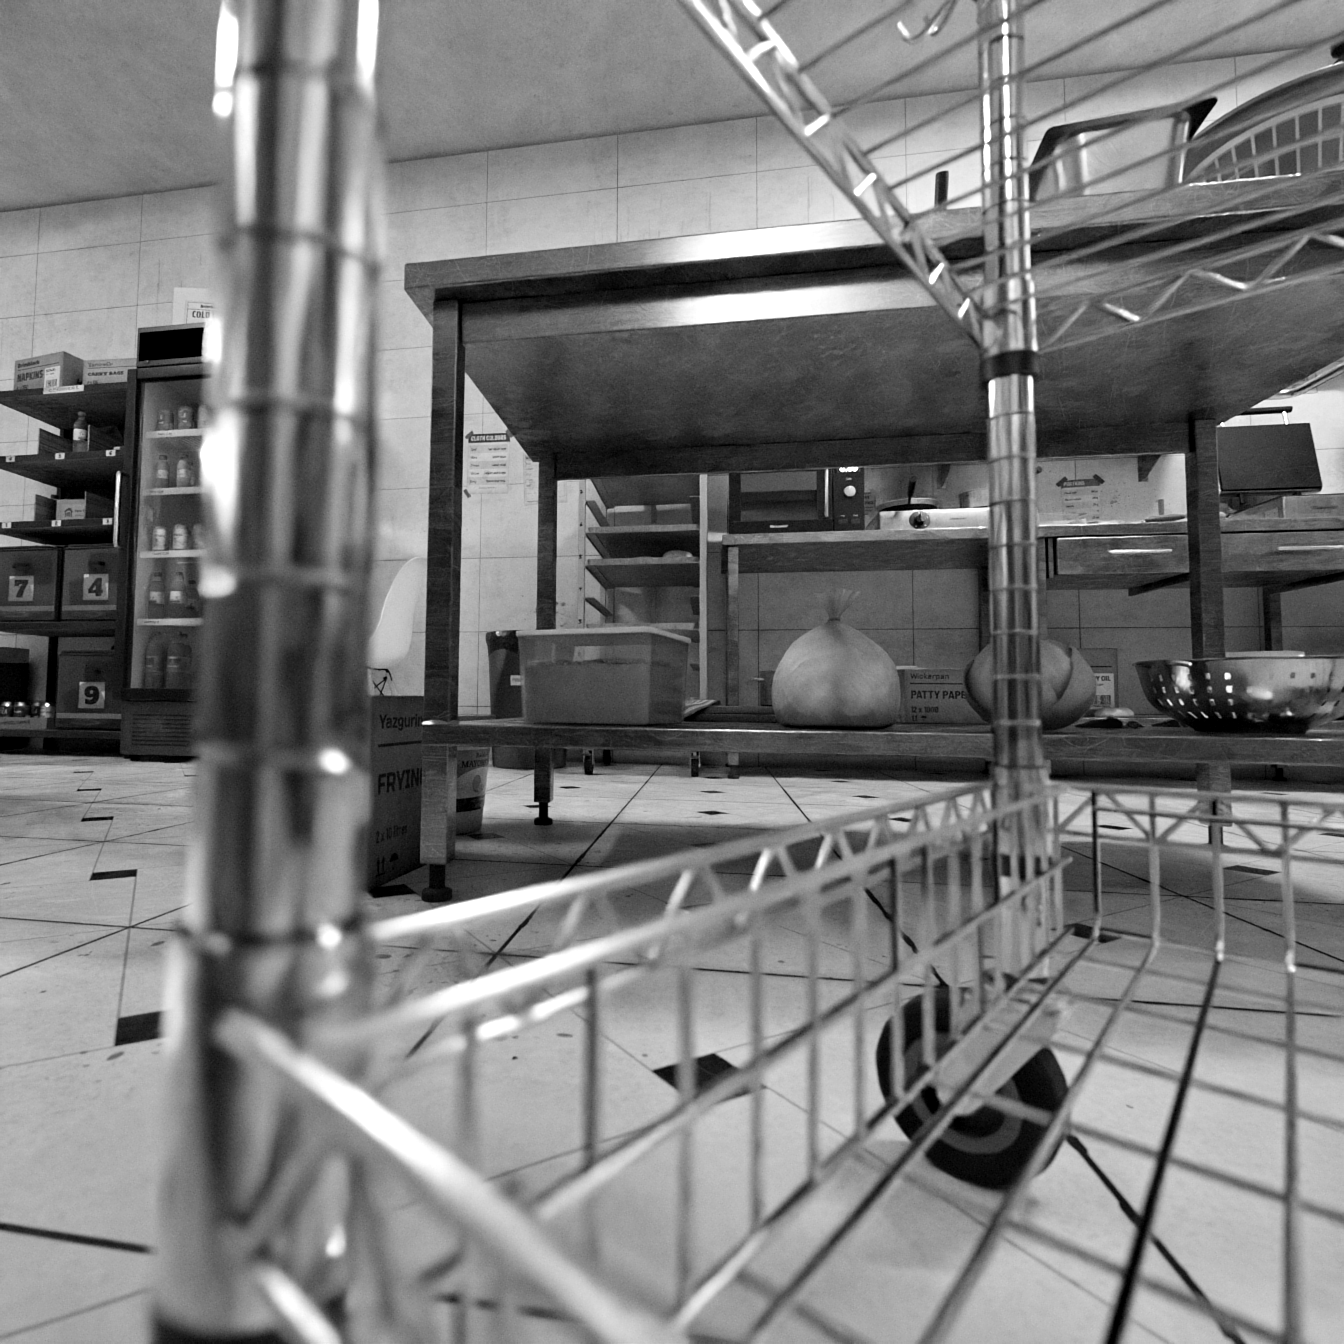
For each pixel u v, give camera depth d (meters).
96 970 0.739
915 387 1.326
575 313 1.030
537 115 3.458
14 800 1.944
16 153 3.736
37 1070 0.539
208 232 3.944
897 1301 0.339
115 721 3.388
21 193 4.033
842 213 3.357
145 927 0.879
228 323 0.109
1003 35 0.441
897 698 1.017
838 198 3.365
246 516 0.105
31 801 1.929
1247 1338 0.321
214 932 0.103
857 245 0.924
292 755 0.105
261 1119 0.099
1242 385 1.303
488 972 0.155
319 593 0.108
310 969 0.103
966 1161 0.420
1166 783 2.726
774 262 0.956
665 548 3.128
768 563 3.093
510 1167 0.433
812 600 3.279
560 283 1.010
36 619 3.495
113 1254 0.362
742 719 1.320
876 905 1.012
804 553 2.882
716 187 3.468
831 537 2.676
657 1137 0.142
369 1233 0.073
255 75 0.110
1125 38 3.027
